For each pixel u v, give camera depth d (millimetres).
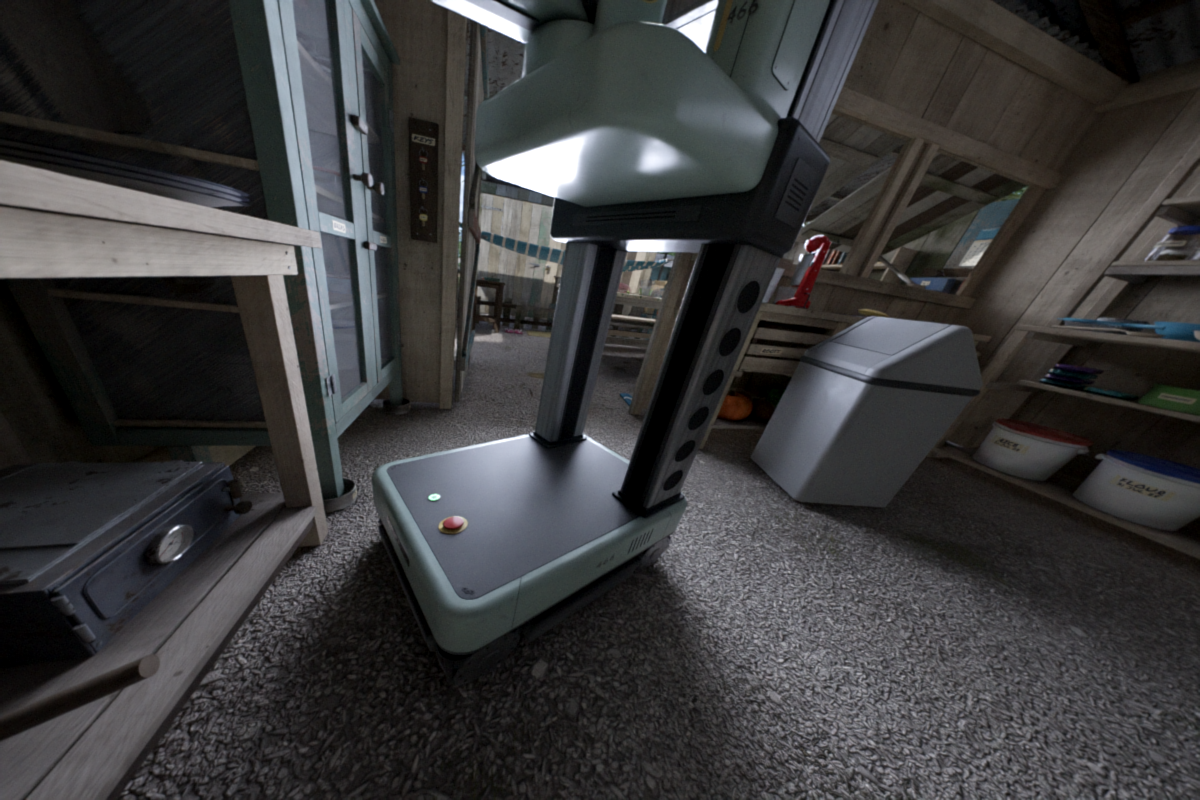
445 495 692
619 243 668
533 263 5211
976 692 667
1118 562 1158
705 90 317
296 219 619
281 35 537
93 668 419
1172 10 1421
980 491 1553
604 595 764
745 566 908
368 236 970
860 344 1159
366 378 1057
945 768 543
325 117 713
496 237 3684
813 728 572
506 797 450
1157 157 1557
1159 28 1483
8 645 395
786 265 1687
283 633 603
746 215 447
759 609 784
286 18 544
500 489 735
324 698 523
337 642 599
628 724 543
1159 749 612
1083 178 1751
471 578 514
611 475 851
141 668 349
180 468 577
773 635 726
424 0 1021
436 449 1270
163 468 572
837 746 552
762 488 1316
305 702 516
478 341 3291
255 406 774
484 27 1166
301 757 460
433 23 1048
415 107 1129
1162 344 1254
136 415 728
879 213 1678
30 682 399
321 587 694
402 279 1359
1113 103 1650
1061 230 1805
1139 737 627
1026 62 1495
